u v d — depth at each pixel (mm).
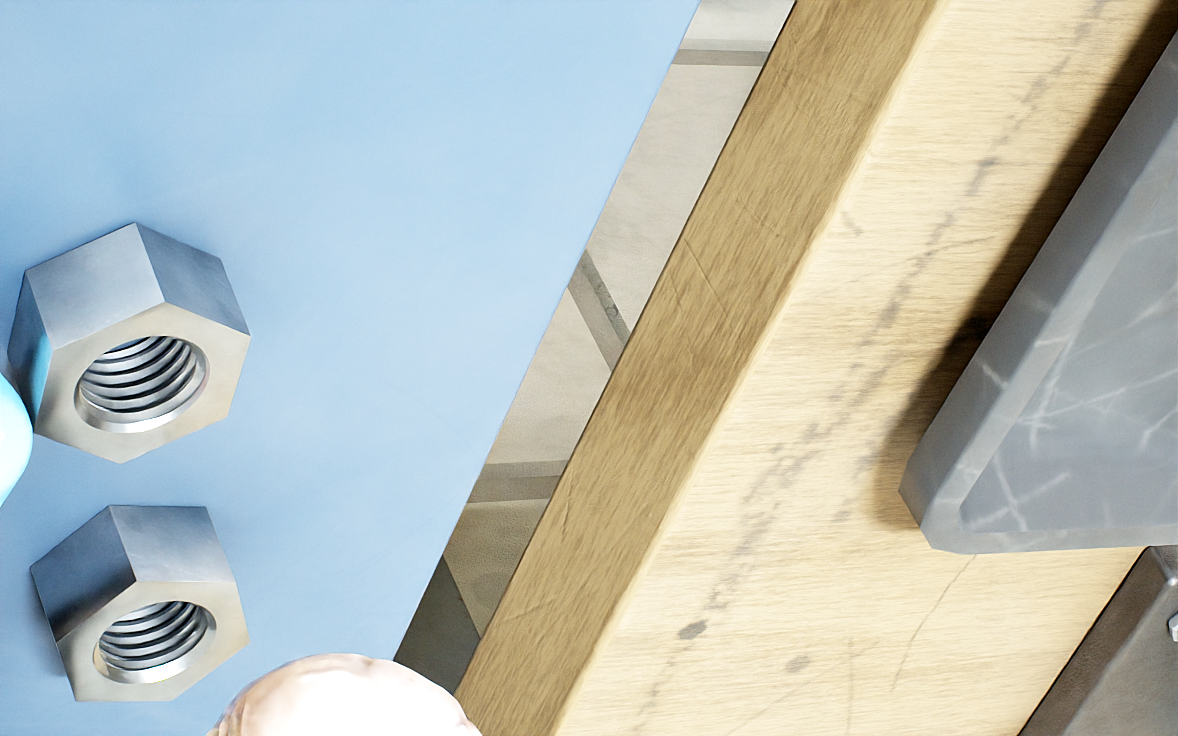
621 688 646
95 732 535
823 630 659
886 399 605
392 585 536
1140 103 544
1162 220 590
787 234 569
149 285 438
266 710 141
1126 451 641
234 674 538
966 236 575
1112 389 627
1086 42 547
